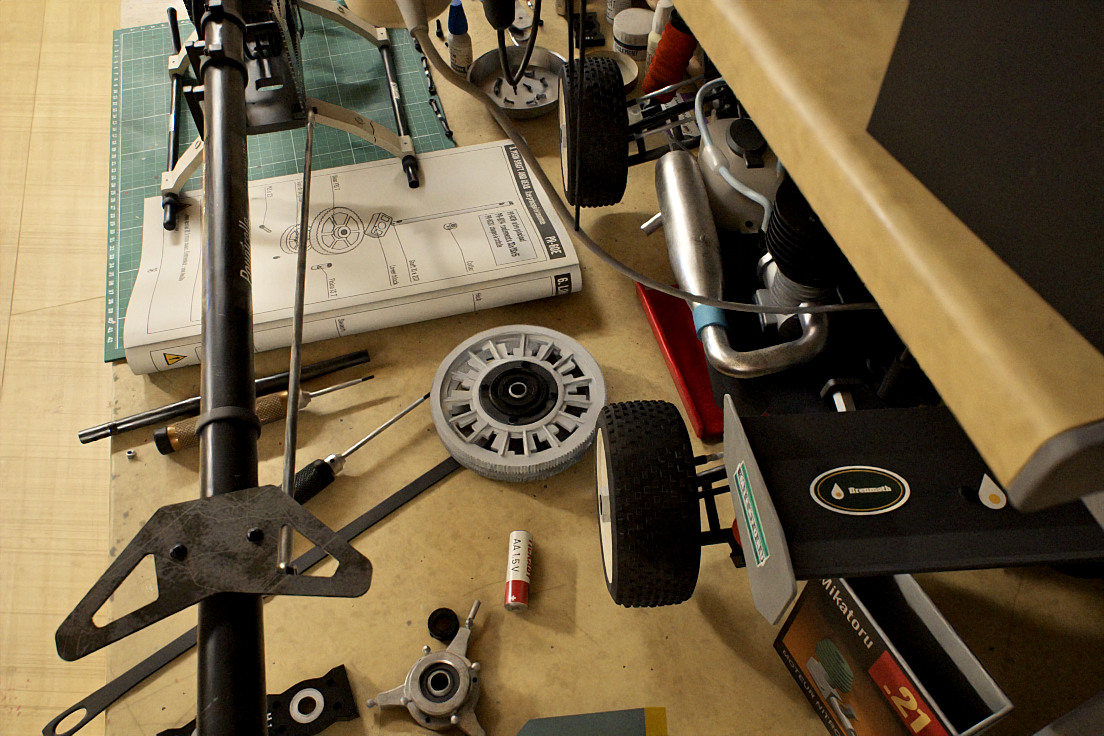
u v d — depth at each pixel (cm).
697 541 43.8
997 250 15.2
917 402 52.3
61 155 194.0
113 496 57.8
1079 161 13.2
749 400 52.3
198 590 29.4
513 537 54.5
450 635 51.6
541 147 79.3
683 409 61.8
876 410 37.0
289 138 79.7
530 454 57.0
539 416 58.5
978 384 14.5
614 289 68.8
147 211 73.3
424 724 48.4
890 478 35.4
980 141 14.8
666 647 51.6
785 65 18.8
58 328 163.8
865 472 35.6
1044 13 12.9
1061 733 34.6
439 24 90.7
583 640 51.8
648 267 70.2
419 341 65.7
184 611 53.0
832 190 17.5
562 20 91.8
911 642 43.1
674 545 43.5
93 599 29.2
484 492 57.9
